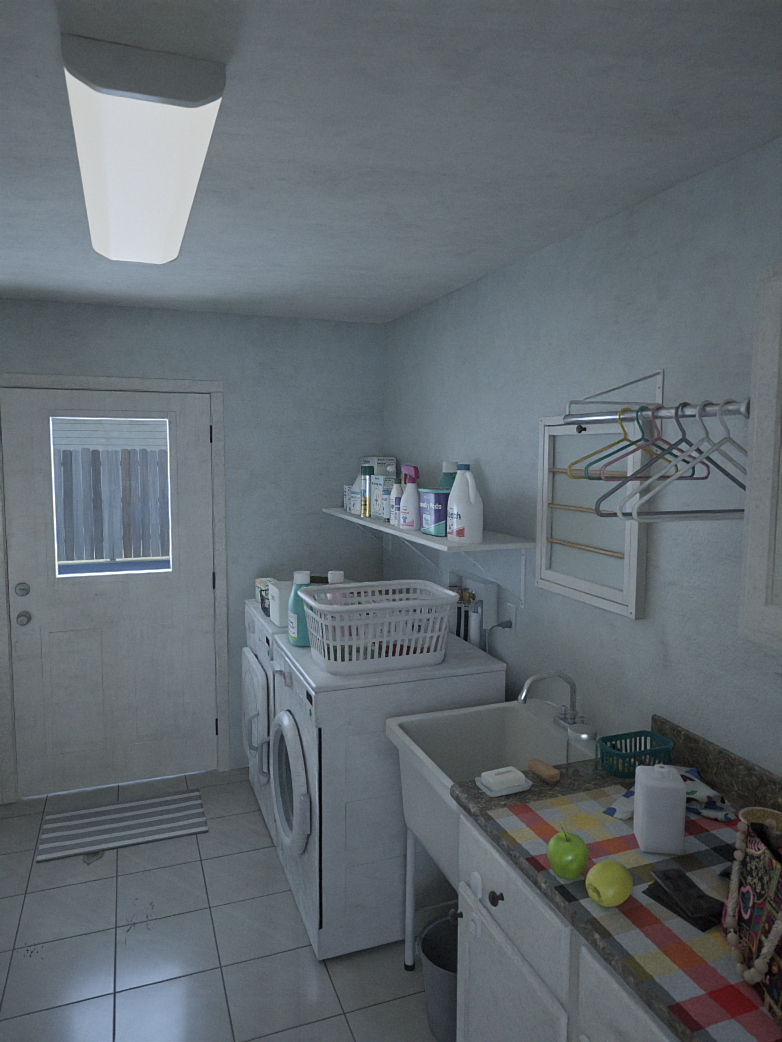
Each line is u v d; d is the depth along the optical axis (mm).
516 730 2471
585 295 2248
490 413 2852
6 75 1332
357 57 1265
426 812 2121
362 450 3997
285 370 3807
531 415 2566
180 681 3767
